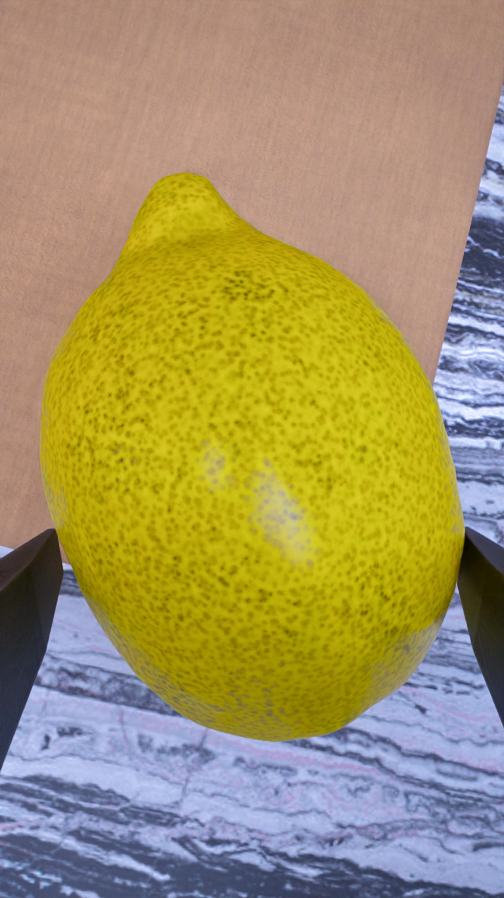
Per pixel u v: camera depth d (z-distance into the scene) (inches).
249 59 9.60
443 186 9.51
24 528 8.44
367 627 3.83
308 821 8.32
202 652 3.84
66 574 8.56
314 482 3.59
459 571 4.87
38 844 8.08
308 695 3.95
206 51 9.57
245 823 8.27
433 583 4.12
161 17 9.60
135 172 9.24
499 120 9.91
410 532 3.90
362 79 9.67
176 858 8.16
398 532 3.84
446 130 9.65
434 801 8.45
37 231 9.02
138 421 3.68
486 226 9.65
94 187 9.16
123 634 4.14
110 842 8.13
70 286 8.94
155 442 3.63
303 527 3.57
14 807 8.12
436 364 9.12
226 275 3.94
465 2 9.97
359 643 3.84
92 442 3.81
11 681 4.17
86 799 8.19
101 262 9.02
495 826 8.46
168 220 4.46
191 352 3.68
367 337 3.98
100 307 4.14
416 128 9.62
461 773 8.52
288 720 4.09
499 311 9.47
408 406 3.99
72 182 9.15
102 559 3.92
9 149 9.16
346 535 3.65
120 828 8.16
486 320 9.44
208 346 3.67
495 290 9.51
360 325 4.00
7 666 4.11
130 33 9.54
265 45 9.65
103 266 9.01
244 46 9.63
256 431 3.55
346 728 8.51
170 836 8.19
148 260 4.24
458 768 8.53
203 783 8.30
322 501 3.60
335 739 8.48
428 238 9.38
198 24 9.63
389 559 3.82
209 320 3.74
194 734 8.38
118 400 3.74
